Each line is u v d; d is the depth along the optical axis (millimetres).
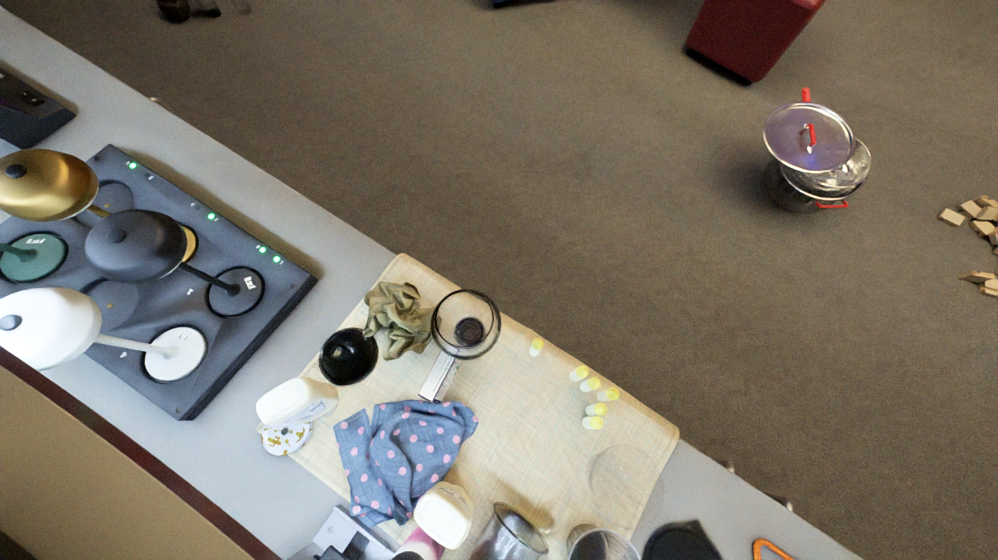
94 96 906
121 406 707
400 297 732
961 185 1881
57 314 502
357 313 757
